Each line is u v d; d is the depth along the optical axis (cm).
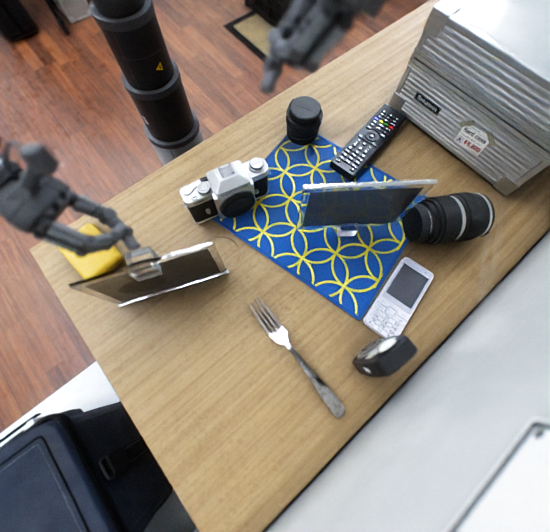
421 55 47.7
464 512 17.8
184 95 72.0
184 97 72.1
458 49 43.3
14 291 125.2
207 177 42.8
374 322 43.0
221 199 43.4
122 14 51.6
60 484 36.2
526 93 40.4
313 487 36.4
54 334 119.5
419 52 47.6
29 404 110.7
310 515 31.6
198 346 42.5
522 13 42.1
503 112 43.8
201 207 44.8
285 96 59.2
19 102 160.6
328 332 43.5
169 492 52.6
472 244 48.8
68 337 119.2
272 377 41.3
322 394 39.7
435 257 47.9
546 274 37.8
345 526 25.9
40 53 173.5
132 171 146.7
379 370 32.9
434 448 25.8
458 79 45.7
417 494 22.8
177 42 178.7
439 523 19.3
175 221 49.3
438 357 41.1
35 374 114.3
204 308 44.4
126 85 65.3
